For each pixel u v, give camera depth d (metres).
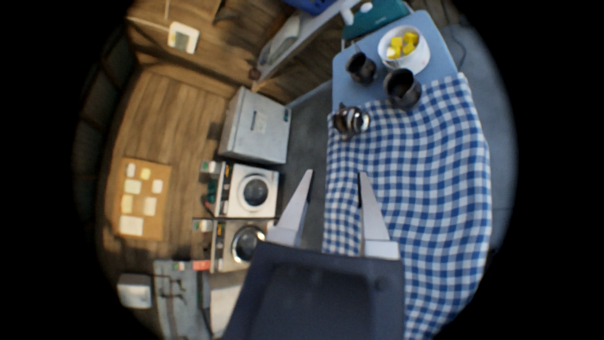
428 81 0.296
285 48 0.886
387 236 0.086
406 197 0.303
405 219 0.295
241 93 1.851
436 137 0.274
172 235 1.698
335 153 0.483
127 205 1.394
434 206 0.255
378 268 0.058
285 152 2.208
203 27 1.121
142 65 1.495
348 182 0.428
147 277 1.334
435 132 0.277
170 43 1.167
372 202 0.107
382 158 0.365
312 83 1.871
